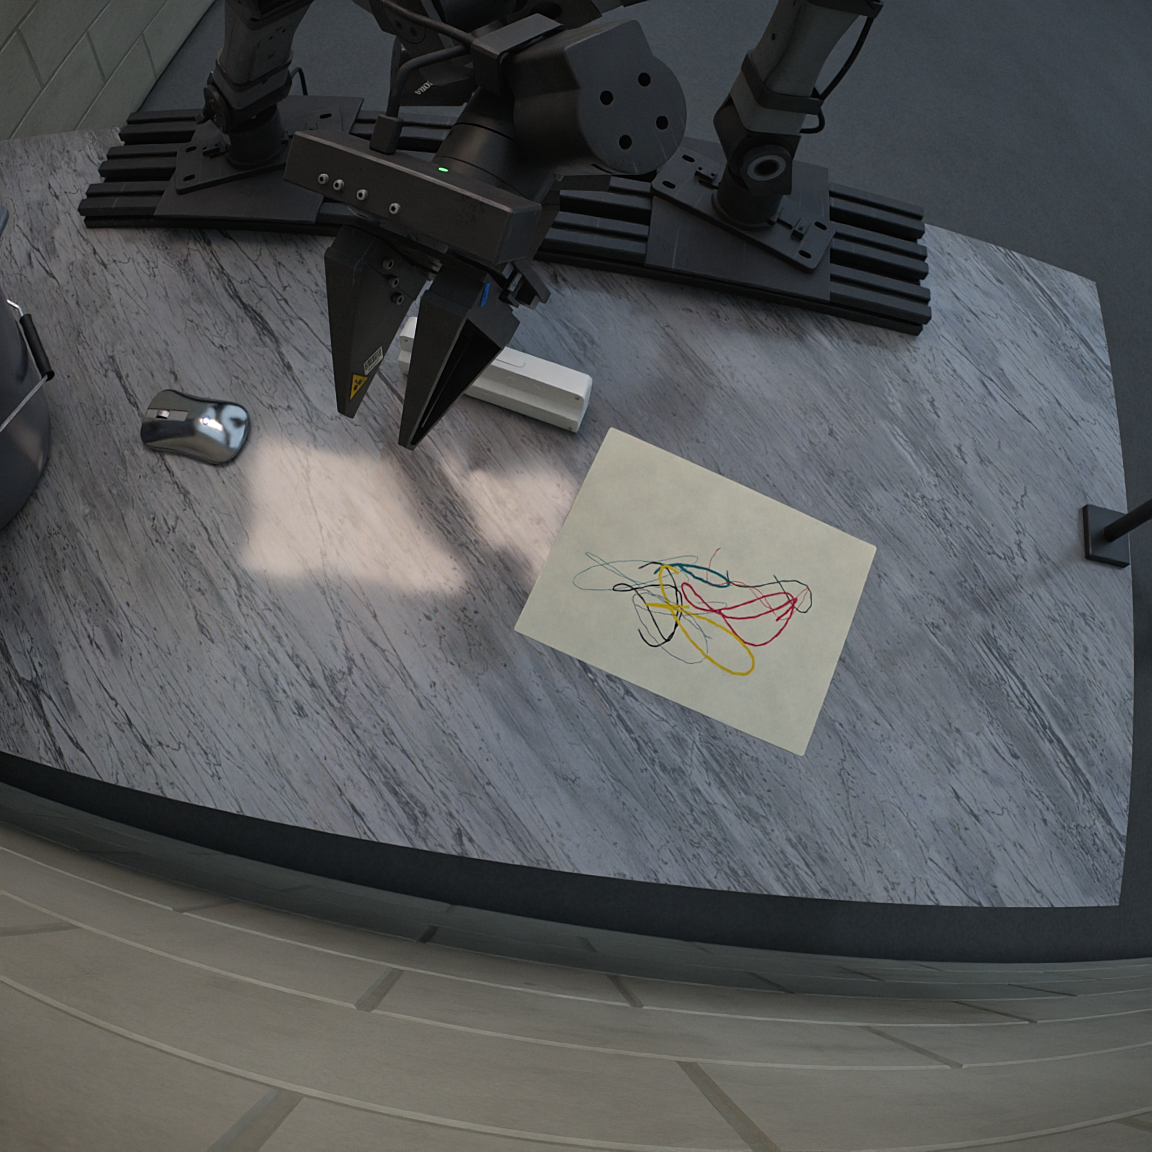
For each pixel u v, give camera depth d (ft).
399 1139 0.943
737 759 2.563
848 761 2.588
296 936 2.440
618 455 2.774
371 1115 1.014
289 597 2.573
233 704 2.477
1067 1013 2.553
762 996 2.854
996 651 2.720
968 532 2.819
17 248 2.820
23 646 2.452
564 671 2.588
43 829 3.162
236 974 1.694
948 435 2.908
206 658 2.504
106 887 2.307
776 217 2.815
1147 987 3.144
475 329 1.448
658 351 2.885
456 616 2.602
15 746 2.369
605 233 2.864
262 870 4.320
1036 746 2.649
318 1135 0.885
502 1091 1.269
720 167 2.900
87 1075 0.805
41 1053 0.804
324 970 2.011
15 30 4.023
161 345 2.751
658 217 2.853
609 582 2.666
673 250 2.821
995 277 3.125
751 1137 1.180
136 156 2.829
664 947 4.310
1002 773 2.617
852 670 2.662
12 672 2.426
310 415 2.726
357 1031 1.475
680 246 2.828
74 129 5.338
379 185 1.205
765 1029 2.181
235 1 1.680
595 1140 1.080
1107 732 2.683
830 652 2.668
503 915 4.732
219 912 2.505
